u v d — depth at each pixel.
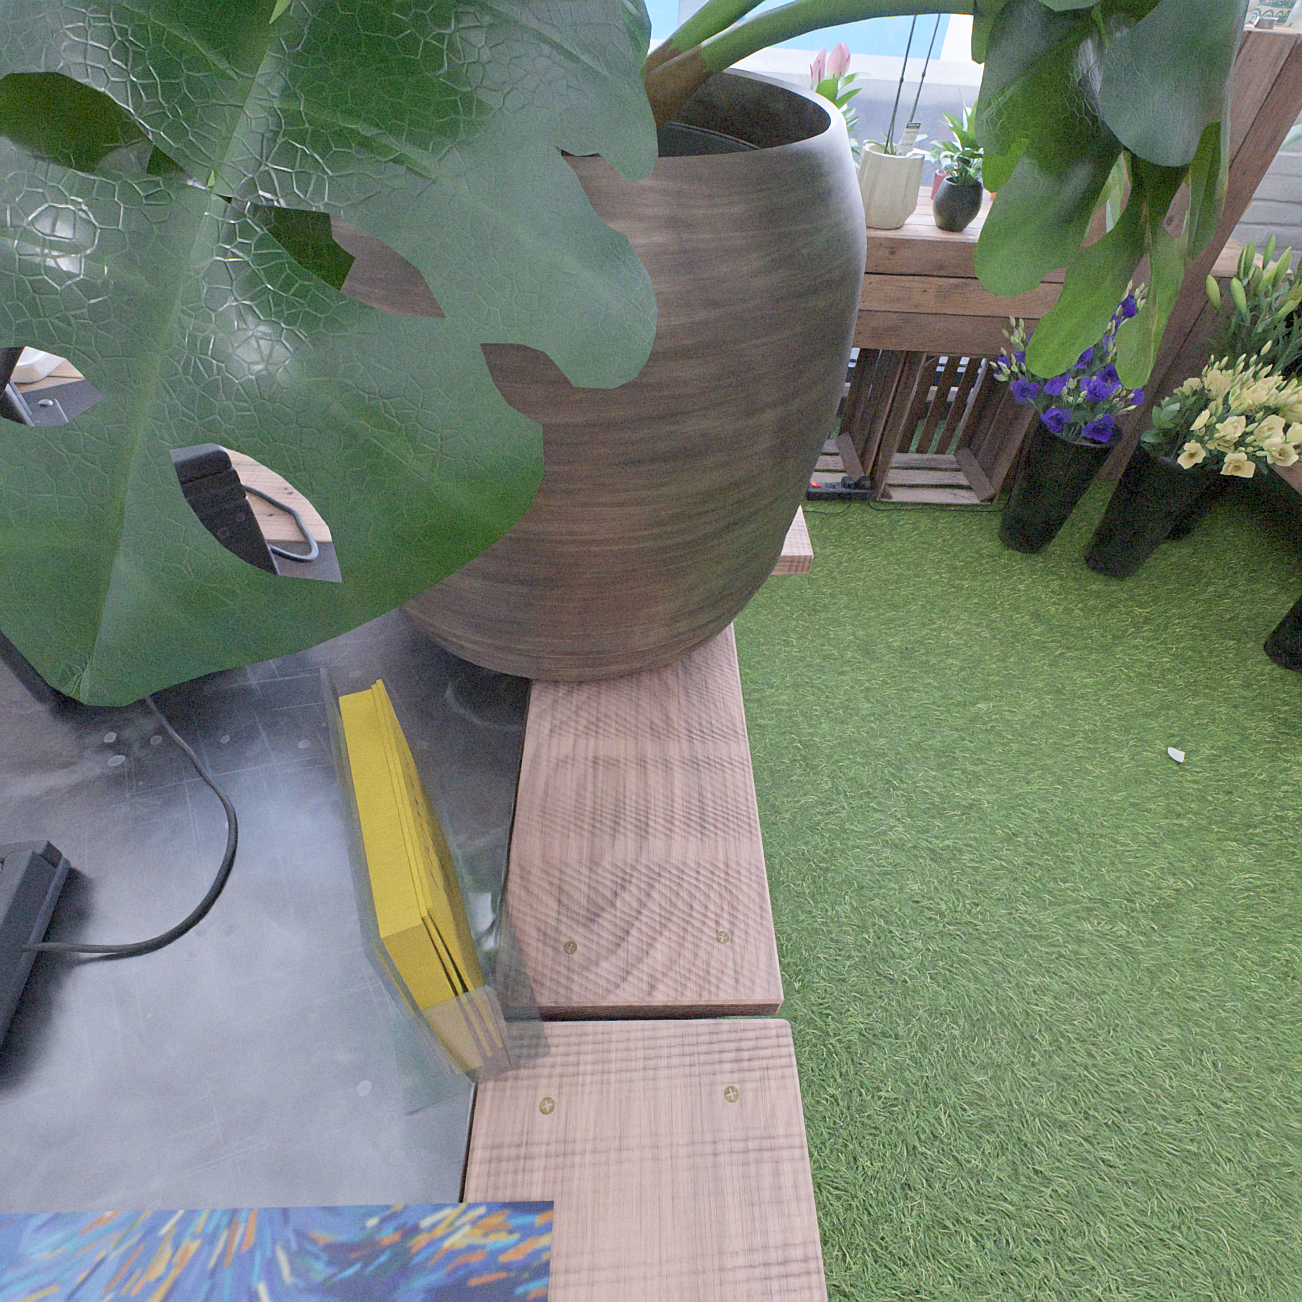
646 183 0.262
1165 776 1.592
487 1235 0.283
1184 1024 1.234
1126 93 0.225
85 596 0.166
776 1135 0.313
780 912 1.329
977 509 2.280
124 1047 0.322
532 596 0.374
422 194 0.154
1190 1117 1.140
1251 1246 1.023
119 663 0.173
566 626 0.395
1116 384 1.614
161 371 0.153
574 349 0.166
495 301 0.161
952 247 1.745
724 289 0.285
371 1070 0.321
